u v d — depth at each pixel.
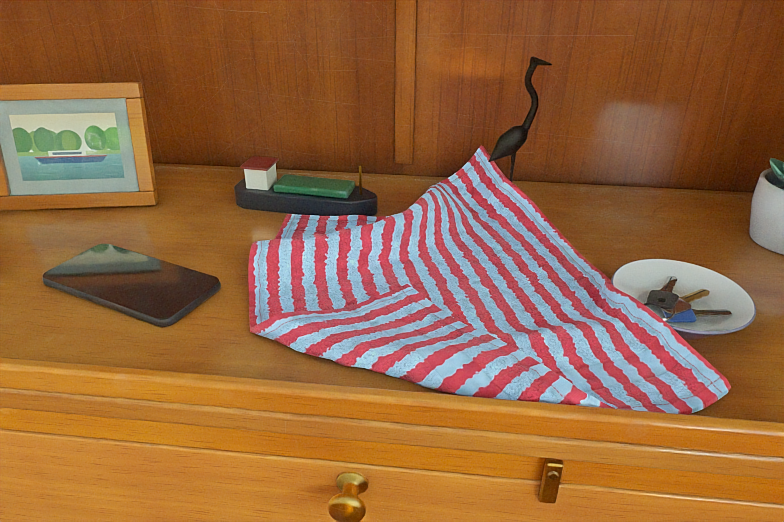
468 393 0.421
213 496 0.482
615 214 0.680
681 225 0.658
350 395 0.400
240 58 0.729
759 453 0.382
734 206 0.700
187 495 0.485
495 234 0.630
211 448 0.455
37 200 0.674
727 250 0.612
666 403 0.419
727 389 0.417
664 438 0.385
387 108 0.739
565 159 0.745
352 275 0.558
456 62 0.703
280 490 0.469
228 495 0.479
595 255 0.602
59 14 0.728
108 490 0.494
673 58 0.674
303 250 0.551
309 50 0.715
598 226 0.655
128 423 0.452
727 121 0.701
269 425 0.420
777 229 0.592
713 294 0.518
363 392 0.401
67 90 0.641
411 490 0.452
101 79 0.763
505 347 0.445
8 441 0.477
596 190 0.737
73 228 0.646
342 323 0.480
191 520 0.501
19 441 0.476
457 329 0.477
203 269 0.576
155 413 0.427
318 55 0.717
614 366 0.452
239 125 0.772
